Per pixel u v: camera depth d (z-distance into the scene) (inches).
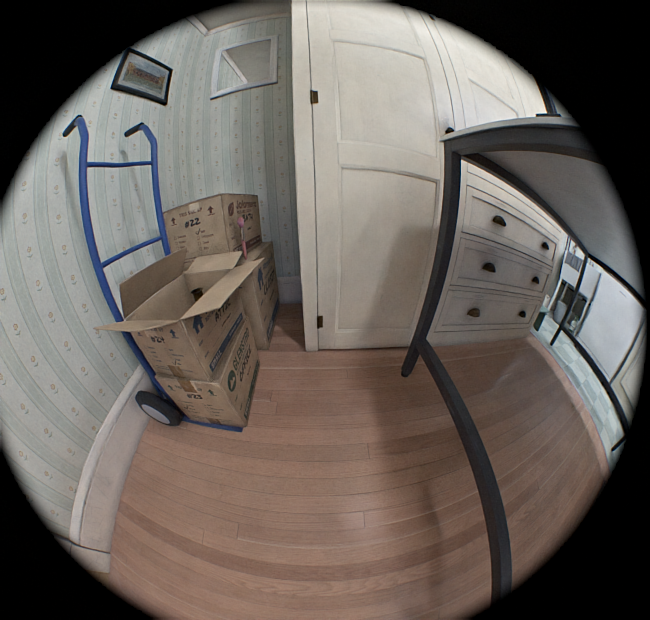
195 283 23.61
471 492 12.02
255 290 29.16
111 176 10.83
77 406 9.40
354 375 30.88
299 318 45.43
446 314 31.01
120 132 7.38
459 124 11.02
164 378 17.20
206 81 13.73
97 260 9.35
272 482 17.26
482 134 5.69
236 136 26.52
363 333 33.45
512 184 10.45
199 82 13.33
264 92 19.43
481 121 9.10
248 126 25.23
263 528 12.32
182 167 26.14
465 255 24.09
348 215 22.49
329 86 10.77
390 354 34.43
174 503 12.49
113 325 10.35
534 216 15.82
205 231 23.57
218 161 29.89
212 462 18.55
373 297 29.63
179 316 22.58
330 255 25.56
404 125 13.77
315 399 27.39
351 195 20.86
